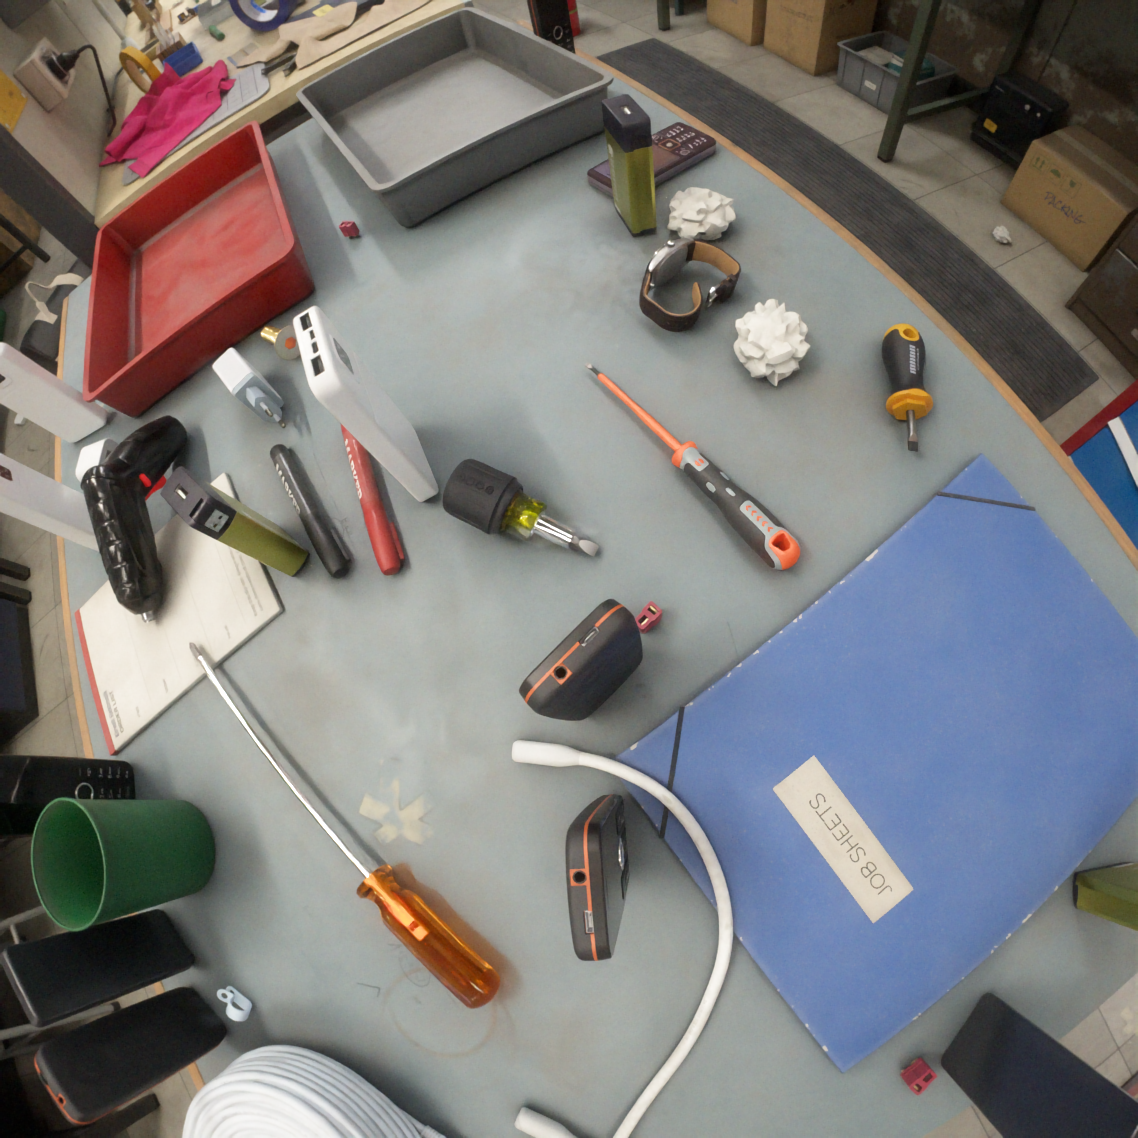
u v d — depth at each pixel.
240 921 0.315
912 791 0.269
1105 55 0.914
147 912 0.311
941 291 1.201
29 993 0.196
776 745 0.291
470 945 0.292
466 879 0.304
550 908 0.292
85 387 0.421
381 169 0.517
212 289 0.508
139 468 0.371
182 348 0.436
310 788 0.335
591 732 0.318
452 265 0.448
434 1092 0.265
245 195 0.561
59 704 1.299
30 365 0.382
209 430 0.444
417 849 0.313
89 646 0.396
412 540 0.373
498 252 0.443
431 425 0.399
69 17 0.720
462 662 0.343
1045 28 1.003
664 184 0.440
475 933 0.293
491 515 0.330
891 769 0.275
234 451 0.430
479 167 0.448
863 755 0.280
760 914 0.265
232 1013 0.281
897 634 0.295
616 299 0.406
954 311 1.178
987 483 0.310
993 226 1.243
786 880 0.268
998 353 1.127
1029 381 1.093
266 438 0.426
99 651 0.393
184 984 0.306
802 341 0.345
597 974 0.276
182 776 0.353
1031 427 0.323
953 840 0.256
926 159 1.354
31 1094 0.955
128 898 0.252
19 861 1.177
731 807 0.285
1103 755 0.249
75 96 0.646
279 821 0.332
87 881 0.275
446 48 0.568
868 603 0.304
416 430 0.400
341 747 0.340
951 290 1.196
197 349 0.447
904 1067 0.228
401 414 0.371
